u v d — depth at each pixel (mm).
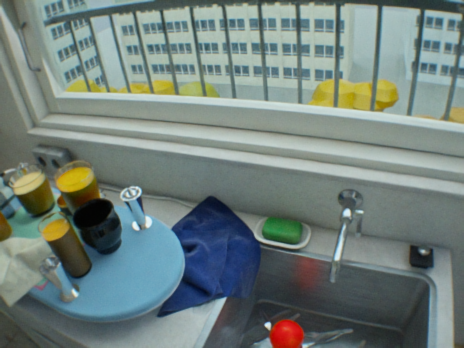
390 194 682
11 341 1466
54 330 644
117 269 666
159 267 662
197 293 686
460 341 884
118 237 683
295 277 799
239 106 795
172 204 928
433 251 703
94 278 650
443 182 635
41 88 1022
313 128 757
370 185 674
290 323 763
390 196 685
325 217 787
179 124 889
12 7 846
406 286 682
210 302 672
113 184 1025
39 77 991
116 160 948
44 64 951
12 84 950
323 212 780
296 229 767
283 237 760
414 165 655
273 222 793
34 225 794
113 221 663
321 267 743
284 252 757
